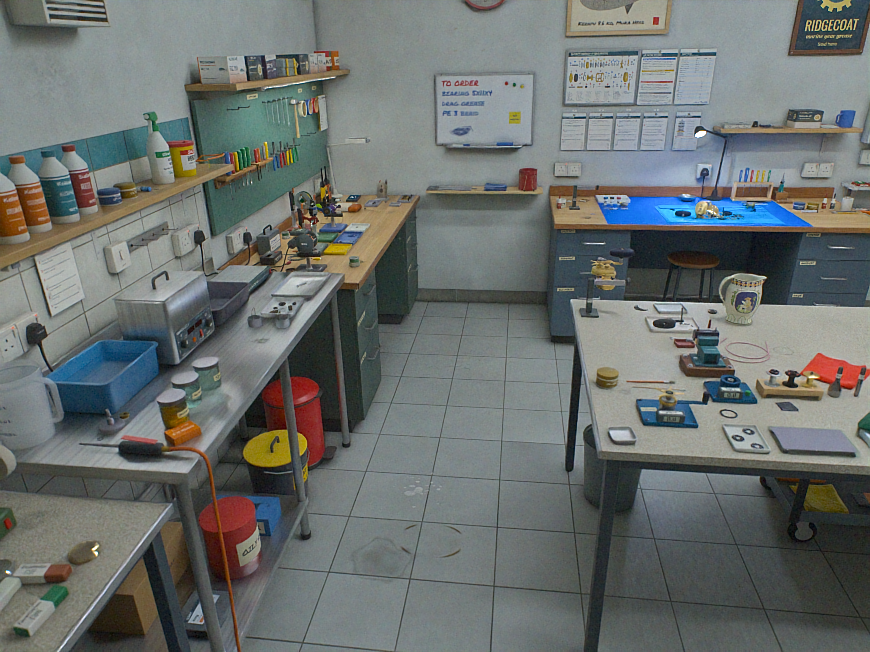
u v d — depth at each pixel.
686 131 4.001
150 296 1.847
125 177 2.142
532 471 2.801
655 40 3.825
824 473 1.562
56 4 1.658
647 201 4.059
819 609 2.091
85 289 1.962
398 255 4.111
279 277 2.657
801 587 2.177
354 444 3.021
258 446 2.565
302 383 2.785
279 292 2.484
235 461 2.914
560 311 3.850
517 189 4.202
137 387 1.761
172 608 1.495
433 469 2.831
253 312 2.305
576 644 1.987
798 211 3.750
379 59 4.071
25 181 1.555
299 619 2.096
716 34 3.771
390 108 4.187
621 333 2.216
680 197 4.027
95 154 1.987
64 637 1.102
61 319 1.862
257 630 2.059
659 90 3.924
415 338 4.115
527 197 4.311
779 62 3.788
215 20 2.731
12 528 1.353
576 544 2.386
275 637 2.033
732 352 2.063
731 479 2.722
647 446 1.590
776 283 3.802
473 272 4.583
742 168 4.059
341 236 3.430
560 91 4.010
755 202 3.943
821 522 2.285
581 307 2.443
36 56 1.732
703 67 3.841
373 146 4.304
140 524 1.363
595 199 4.150
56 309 1.826
